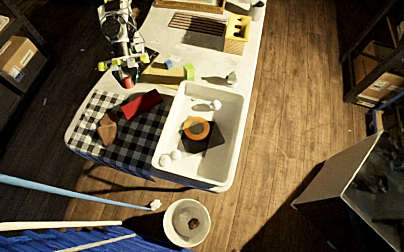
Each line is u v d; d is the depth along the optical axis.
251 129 1.679
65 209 1.405
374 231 0.812
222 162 0.772
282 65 1.958
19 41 1.564
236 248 1.315
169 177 0.792
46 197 1.436
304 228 1.364
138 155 0.826
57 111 1.746
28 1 2.484
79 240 0.710
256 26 1.139
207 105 0.871
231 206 1.436
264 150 1.606
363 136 1.653
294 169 1.542
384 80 1.491
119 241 0.880
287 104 1.777
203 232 1.227
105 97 0.938
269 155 1.589
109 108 0.914
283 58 1.996
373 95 1.679
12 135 1.647
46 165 1.540
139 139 0.854
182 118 0.846
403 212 0.832
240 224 1.384
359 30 2.228
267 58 1.992
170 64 0.978
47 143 1.618
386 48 1.536
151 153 0.830
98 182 1.495
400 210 0.836
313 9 2.359
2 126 1.552
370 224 0.815
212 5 1.166
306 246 1.313
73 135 0.859
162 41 1.084
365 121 1.714
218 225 1.383
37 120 1.708
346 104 1.785
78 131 0.867
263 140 1.640
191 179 0.730
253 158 1.580
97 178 1.508
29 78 1.710
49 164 1.544
